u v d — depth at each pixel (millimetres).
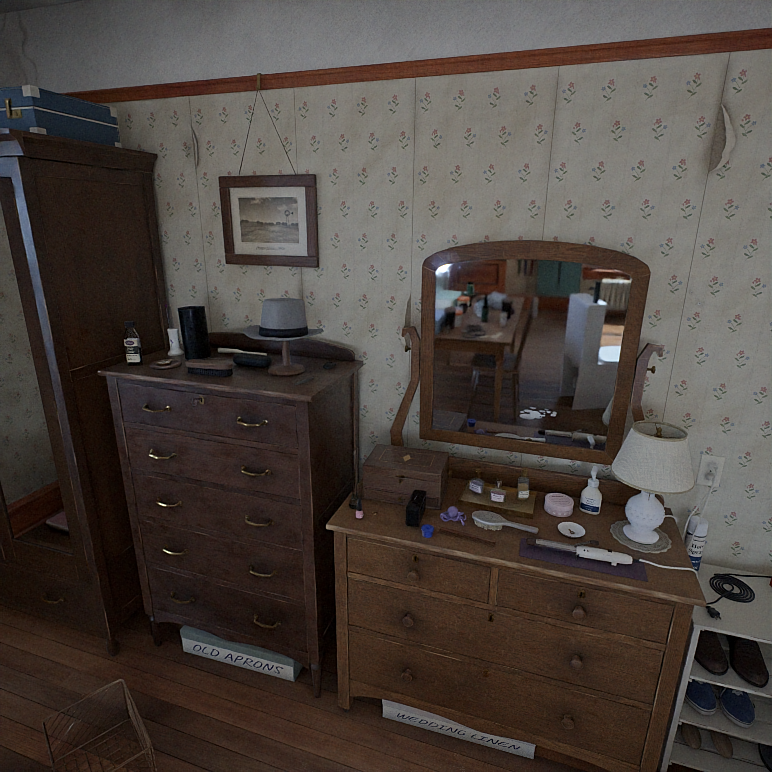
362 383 2076
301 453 1664
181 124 2008
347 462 2021
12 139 1524
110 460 2043
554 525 1664
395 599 1677
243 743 1811
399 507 1762
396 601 1679
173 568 2026
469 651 1641
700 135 1491
